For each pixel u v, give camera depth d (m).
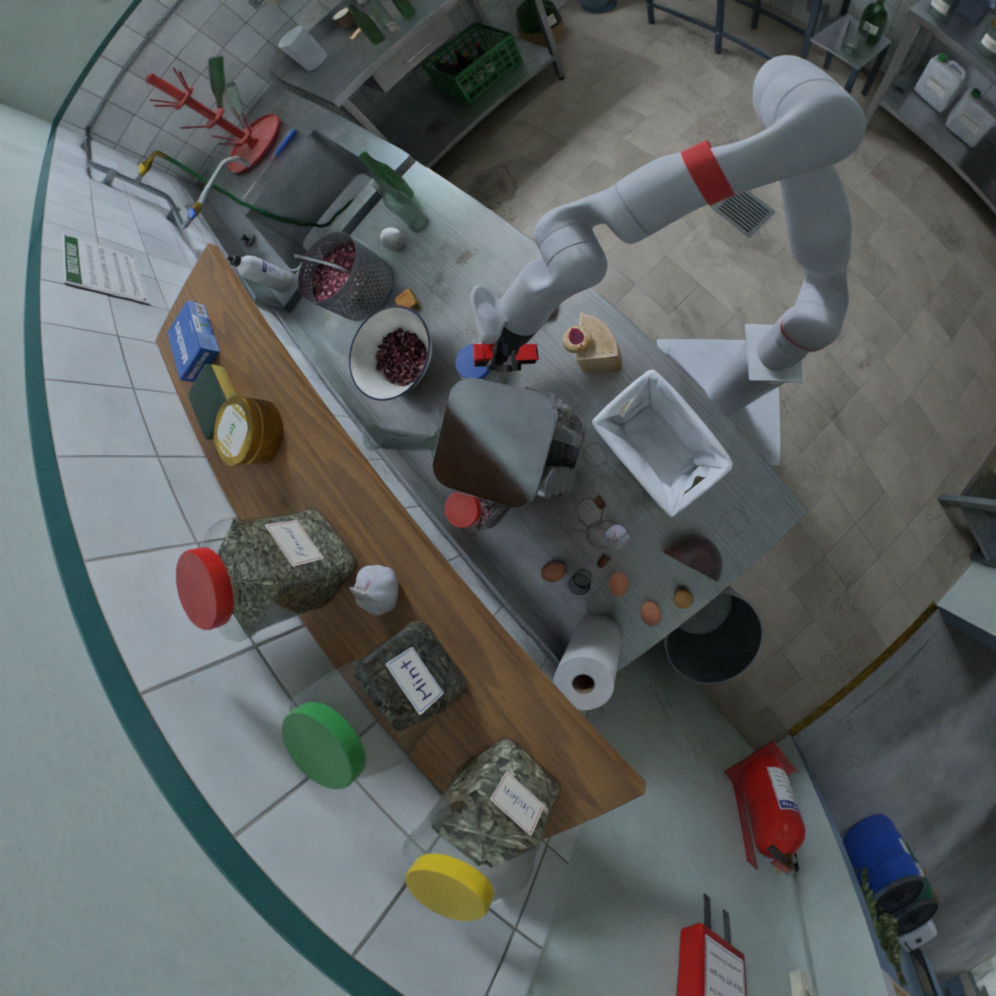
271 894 0.215
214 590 0.291
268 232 1.311
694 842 0.684
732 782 1.083
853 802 1.326
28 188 0.457
